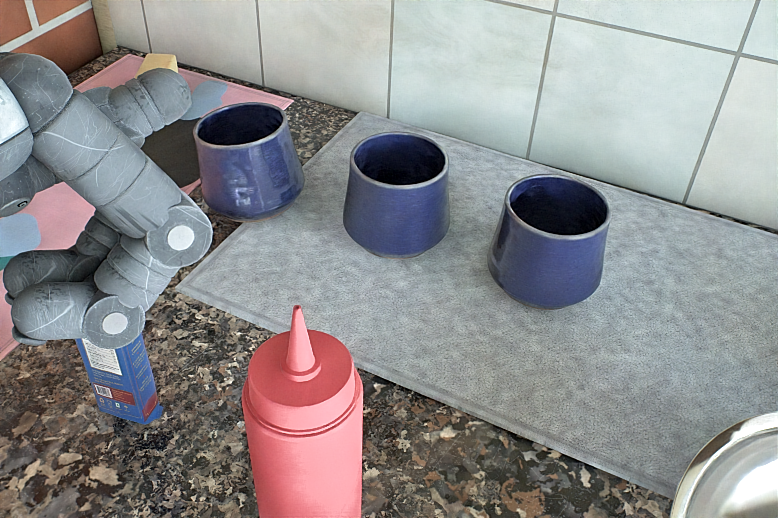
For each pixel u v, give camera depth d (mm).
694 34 613
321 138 770
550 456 500
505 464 494
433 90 750
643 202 701
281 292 597
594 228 596
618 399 530
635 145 693
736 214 691
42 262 264
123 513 459
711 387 541
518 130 735
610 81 667
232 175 621
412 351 556
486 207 687
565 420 515
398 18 719
